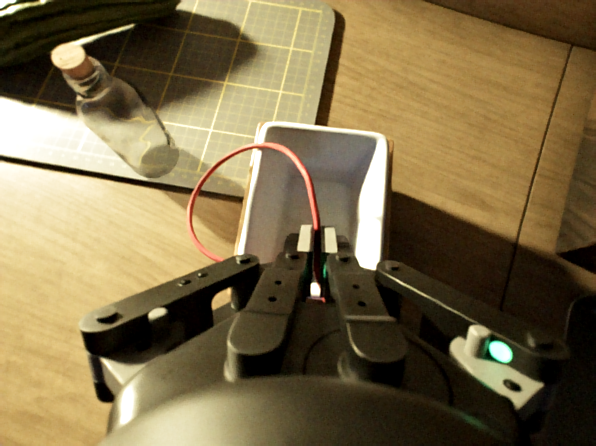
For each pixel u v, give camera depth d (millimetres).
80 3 258
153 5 277
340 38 303
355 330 70
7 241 238
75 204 248
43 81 276
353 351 65
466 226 248
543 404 79
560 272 239
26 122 264
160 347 84
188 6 306
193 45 292
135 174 252
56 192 250
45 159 255
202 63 286
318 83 282
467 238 246
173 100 274
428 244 243
